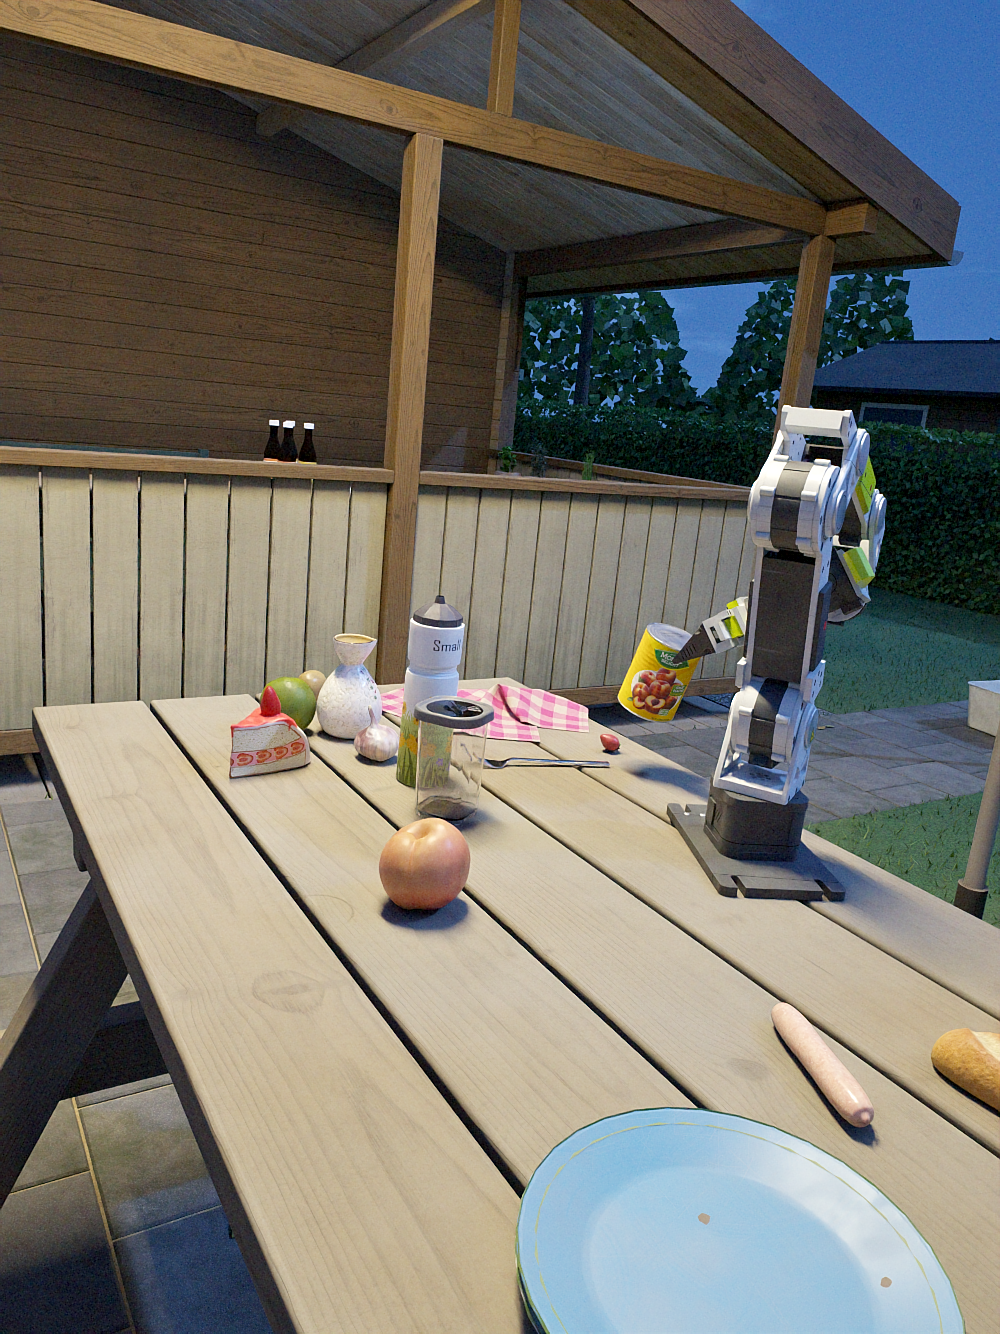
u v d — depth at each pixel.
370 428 5.600
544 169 3.211
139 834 0.971
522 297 5.877
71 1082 1.212
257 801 1.076
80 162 4.559
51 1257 1.366
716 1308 0.489
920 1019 0.781
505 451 5.556
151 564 2.875
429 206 2.990
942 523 8.161
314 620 3.178
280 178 5.019
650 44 3.170
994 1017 0.804
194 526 2.910
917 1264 0.514
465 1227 0.541
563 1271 0.495
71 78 4.459
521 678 3.655
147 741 1.224
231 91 2.692
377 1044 0.688
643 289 5.505
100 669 2.876
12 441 4.679
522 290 5.869
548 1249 0.504
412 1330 0.477
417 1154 0.590
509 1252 0.527
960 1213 0.584
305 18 3.775
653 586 3.867
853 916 0.942
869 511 1.113
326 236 5.207
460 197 5.111
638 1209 0.546
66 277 4.647
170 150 4.737
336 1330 0.474
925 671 5.529
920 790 3.600
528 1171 0.585
